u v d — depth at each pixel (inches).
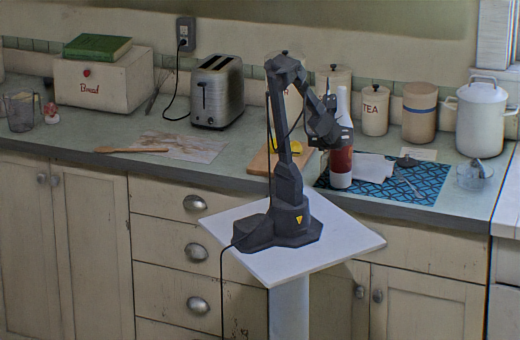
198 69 151.50
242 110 156.28
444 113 146.53
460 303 129.31
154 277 150.35
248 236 115.13
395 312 133.91
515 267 125.09
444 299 130.16
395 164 138.14
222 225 122.25
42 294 162.19
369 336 136.42
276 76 111.83
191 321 149.54
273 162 139.15
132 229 149.64
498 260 125.81
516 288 125.52
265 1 155.06
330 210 124.15
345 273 135.29
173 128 153.96
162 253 148.37
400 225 129.60
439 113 146.86
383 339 135.56
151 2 164.36
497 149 138.06
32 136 154.24
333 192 131.85
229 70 151.01
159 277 149.92
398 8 145.91
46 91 171.36
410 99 142.11
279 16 154.71
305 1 152.08
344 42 151.12
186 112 159.44
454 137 145.08
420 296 131.58
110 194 150.04
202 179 139.95
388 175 134.34
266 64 113.44
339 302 137.37
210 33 161.02
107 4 168.36
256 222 117.32
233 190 139.58
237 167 140.28
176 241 146.58
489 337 128.49
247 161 141.85
